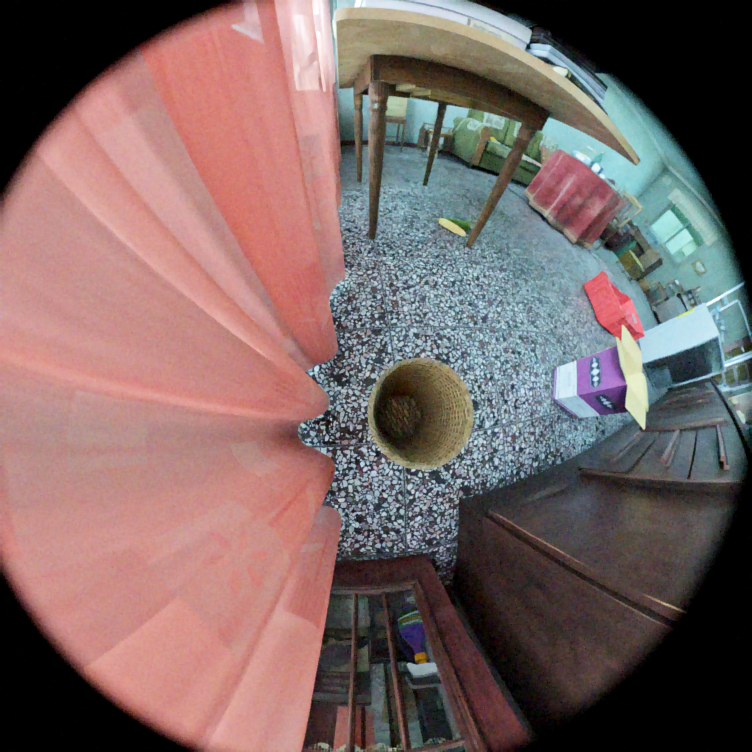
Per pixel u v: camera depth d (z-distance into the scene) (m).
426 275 0.677
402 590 0.296
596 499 0.165
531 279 0.692
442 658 0.094
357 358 0.594
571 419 0.510
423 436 0.448
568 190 0.519
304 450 0.429
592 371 0.360
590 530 0.114
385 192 0.889
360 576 0.360
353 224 0.778
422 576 0.331
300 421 0.484
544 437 0.504
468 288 0.662
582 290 0.701
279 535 0.123
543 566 0.130
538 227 0.874
